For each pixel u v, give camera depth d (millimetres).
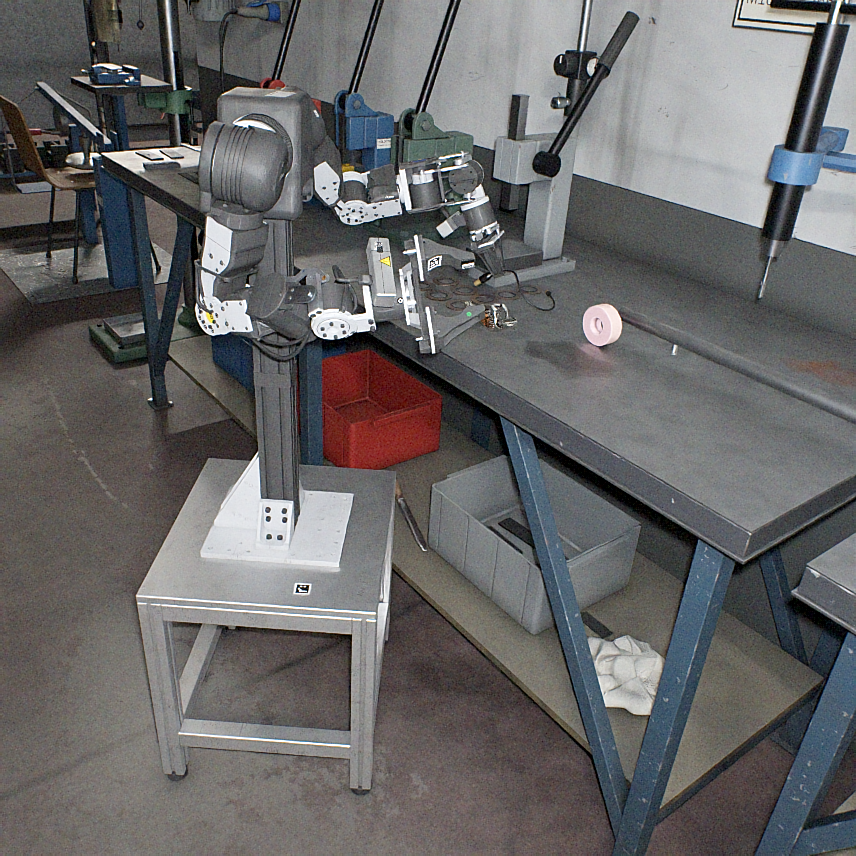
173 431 2774
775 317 1585
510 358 1349
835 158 1312
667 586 1862
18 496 2402
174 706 1502
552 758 1702
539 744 1731
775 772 1701
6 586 2064
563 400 1227
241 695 1802
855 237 1473
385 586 1861
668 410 1217
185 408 2918
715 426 1181
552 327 1478
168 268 4175
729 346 1446
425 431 2263
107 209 3700
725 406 1239
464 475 1917
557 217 1713
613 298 1629
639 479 1079
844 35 1009
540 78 1967
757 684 1615
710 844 1550
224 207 1099
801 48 1463
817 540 1693
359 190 1518
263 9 2738
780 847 1114
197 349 2834
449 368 1355
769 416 1218
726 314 1585
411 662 1915
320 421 1975
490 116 2136
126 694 1787
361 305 1525
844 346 1475
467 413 2557
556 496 1974
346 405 2526
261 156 1035
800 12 1445
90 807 1547
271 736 1544
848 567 909
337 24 2573
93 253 4316
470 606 1768
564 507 1961
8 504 2365
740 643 1714
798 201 1109
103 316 3602
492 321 1452
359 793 1597
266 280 1107
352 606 1378
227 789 1597
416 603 2093
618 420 1181
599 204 1923
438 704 1810
